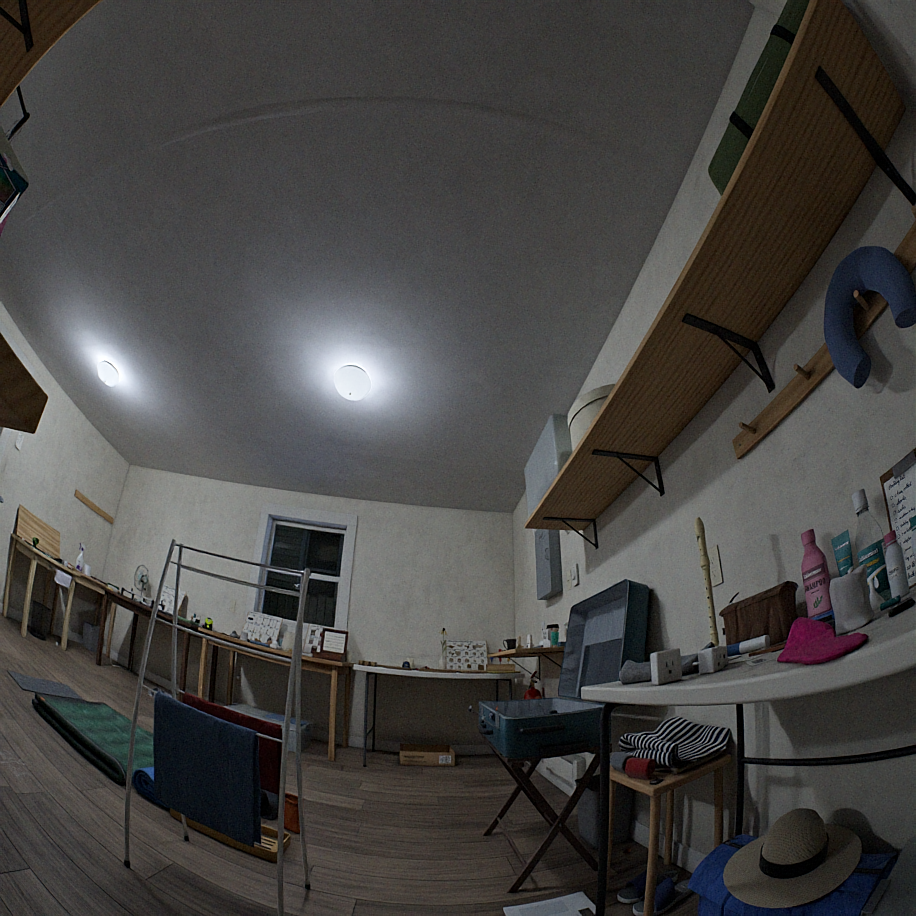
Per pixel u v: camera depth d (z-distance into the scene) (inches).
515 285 68.63
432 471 131.97
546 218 56.60
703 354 37.28
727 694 12.93
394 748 114.85
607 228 56.94
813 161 16.18
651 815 26.87
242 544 135.45
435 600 142.36
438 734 120.33
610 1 27.21
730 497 38.96
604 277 65.60
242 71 31.36
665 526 53.30
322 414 103.62
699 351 36.97
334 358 84.72
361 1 27.90
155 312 64.74
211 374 86.12
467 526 157.66
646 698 19.66
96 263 47.50
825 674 7.73
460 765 103.27
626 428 50.46
